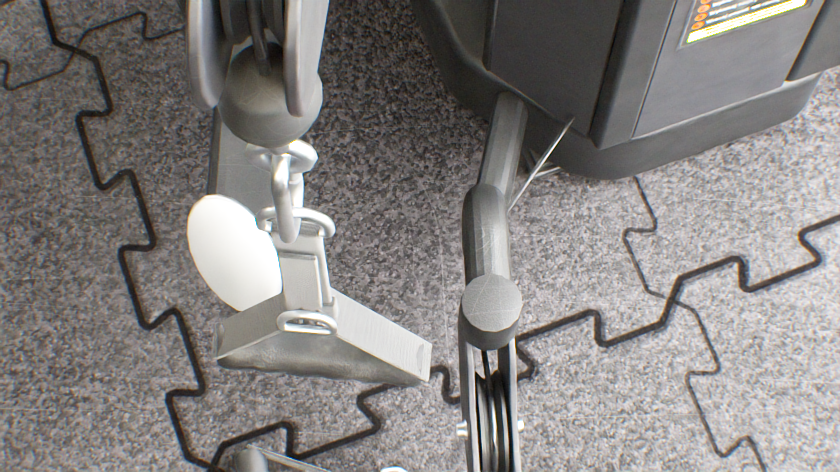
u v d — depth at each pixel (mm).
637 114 1424
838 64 1501
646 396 1531
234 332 927
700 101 1459
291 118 583
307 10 524
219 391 1528
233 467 1502
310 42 544
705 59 1363
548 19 1338
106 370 1534
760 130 1602
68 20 1671
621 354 1546
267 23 546
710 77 1409
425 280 1571
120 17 1673
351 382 1533
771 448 1513
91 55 1656
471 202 1234
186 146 1619
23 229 1586
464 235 1229
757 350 1548
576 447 1512
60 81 1645
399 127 1629
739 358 1545
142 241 1582
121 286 1565
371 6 1679
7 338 1544
